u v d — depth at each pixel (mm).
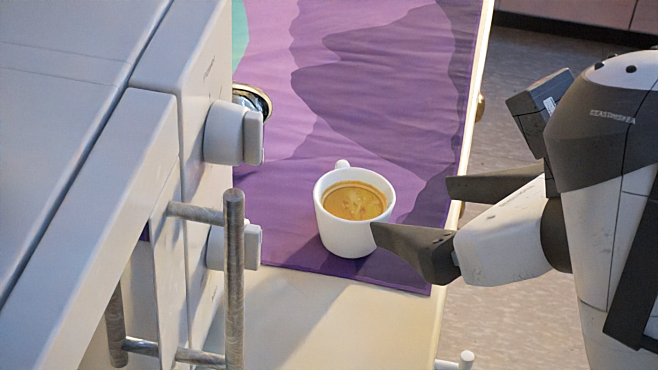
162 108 585
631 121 487
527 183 780
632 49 2727
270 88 1039
